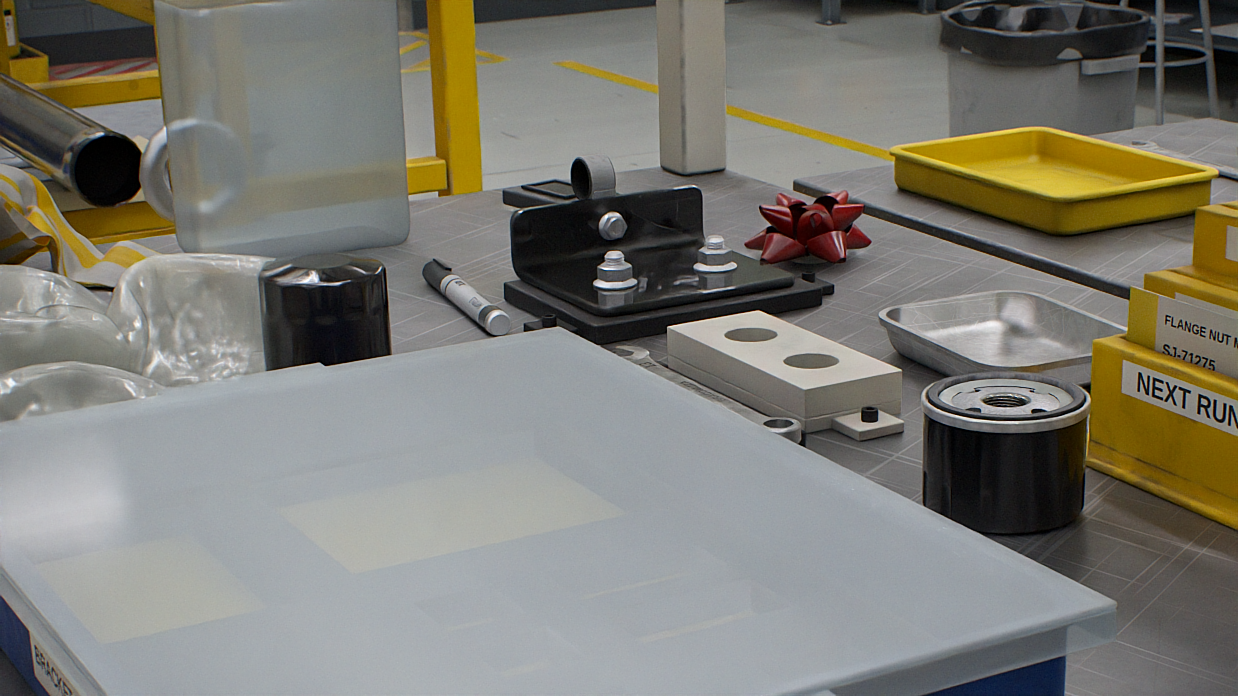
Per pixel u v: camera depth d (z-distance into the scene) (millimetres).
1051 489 1006
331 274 1167
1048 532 1014
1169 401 1039
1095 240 1522
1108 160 1674
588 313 1332
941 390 1040
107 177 1944
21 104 2063
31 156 2005
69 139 1920
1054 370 1192
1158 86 6216
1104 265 1459
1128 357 1060
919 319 1299
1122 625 915
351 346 1173
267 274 1176
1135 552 989
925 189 1648
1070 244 1513
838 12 8527
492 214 1634
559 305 1350
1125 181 1659
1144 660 883
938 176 1631
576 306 1347
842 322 1346
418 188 2157
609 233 1426
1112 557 984
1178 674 870
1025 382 1049
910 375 1243
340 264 1179
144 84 2668
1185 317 1045
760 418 1104
